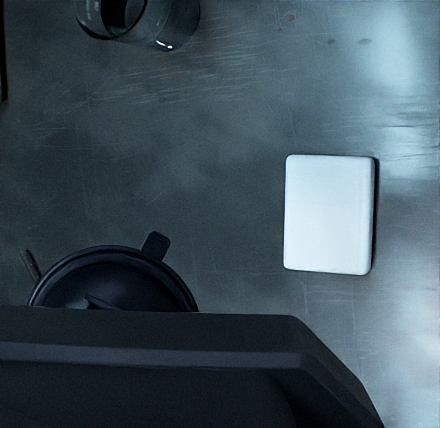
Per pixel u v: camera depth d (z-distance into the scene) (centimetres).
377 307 39.8
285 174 41.6
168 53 44.4
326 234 39.3
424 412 38.9
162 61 44.7
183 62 44.0
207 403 9.4
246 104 42.4
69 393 9.5
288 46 40.8
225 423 8.8
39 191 50.2
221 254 44.0
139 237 46.6
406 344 39.2
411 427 39.3
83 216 48.5
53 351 10.8
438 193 37.7
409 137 38.1
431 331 38.4
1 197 52.0
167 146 45.0
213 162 43.7
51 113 49.1
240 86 42.4
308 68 40.4
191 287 45.1
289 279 42.1
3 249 52.3
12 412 5.0
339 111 39.8
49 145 49.4
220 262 44.1
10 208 51.6
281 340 11.5
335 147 40.1
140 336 11.5
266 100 41.8
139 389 9.8
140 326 12.1
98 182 47.7
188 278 45.2
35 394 9.4
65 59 48.2
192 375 10.5
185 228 45.0
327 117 40.2
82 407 9.1
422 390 38.9
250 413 9.1
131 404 9.3
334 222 39.0
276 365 10.8
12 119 50.9
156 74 45.0
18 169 50.9
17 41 50.1
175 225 45.3
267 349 11.0
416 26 37.3
